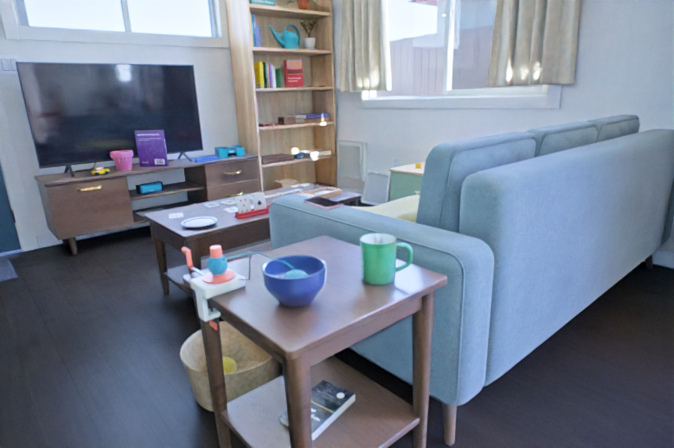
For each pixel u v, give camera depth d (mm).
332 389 1196
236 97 3747
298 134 4272
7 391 1539
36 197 2996
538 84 2656
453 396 1142
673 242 2352
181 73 3273
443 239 1107
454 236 1124
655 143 1801
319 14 3805
